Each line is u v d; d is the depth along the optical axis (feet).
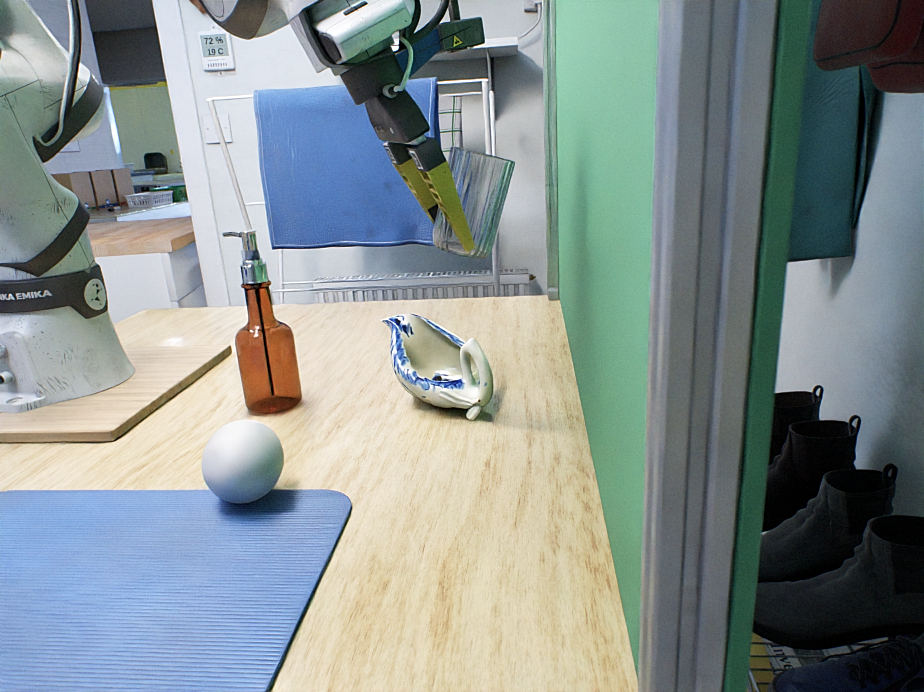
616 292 1.255
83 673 1.190
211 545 1.554
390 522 1.627
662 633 0.577
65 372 2.453
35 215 2.318
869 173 3.800
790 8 0.420
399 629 1.268
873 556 2.936
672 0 0.437
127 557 1.527
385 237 4.820
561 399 2.307
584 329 2.023
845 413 4.172
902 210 3.488
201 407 2.438
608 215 1.348
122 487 1.882
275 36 6.513
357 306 3.804
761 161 0.450
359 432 2.144
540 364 2.668
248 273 2.227
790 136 0.443
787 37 0.425
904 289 3.493
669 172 0.461
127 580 1.444
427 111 4.528
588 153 1.743
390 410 2.304
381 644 1.233
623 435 1.210
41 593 1.418
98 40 23.547
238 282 7.338
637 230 0.996
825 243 4.041
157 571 1.469
